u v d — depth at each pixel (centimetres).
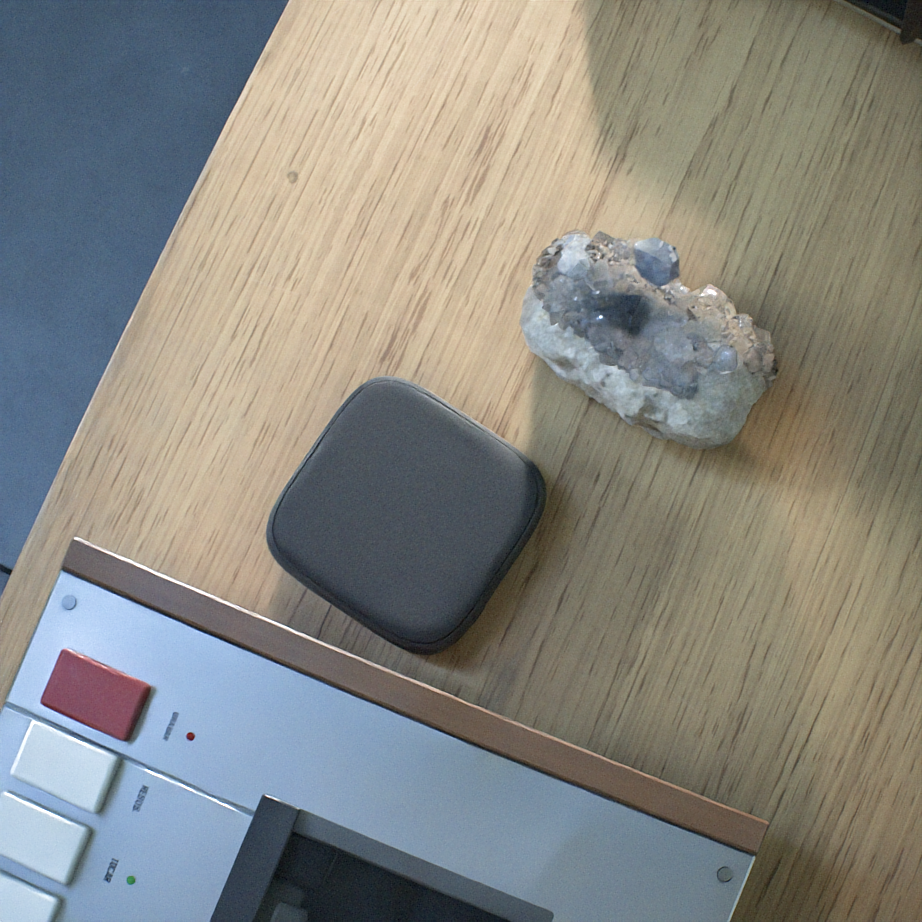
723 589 64.3
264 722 55.1
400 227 67.0
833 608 64.1
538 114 67.8
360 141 67.7
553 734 63.4
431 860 54.2
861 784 62.9
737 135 67.6
